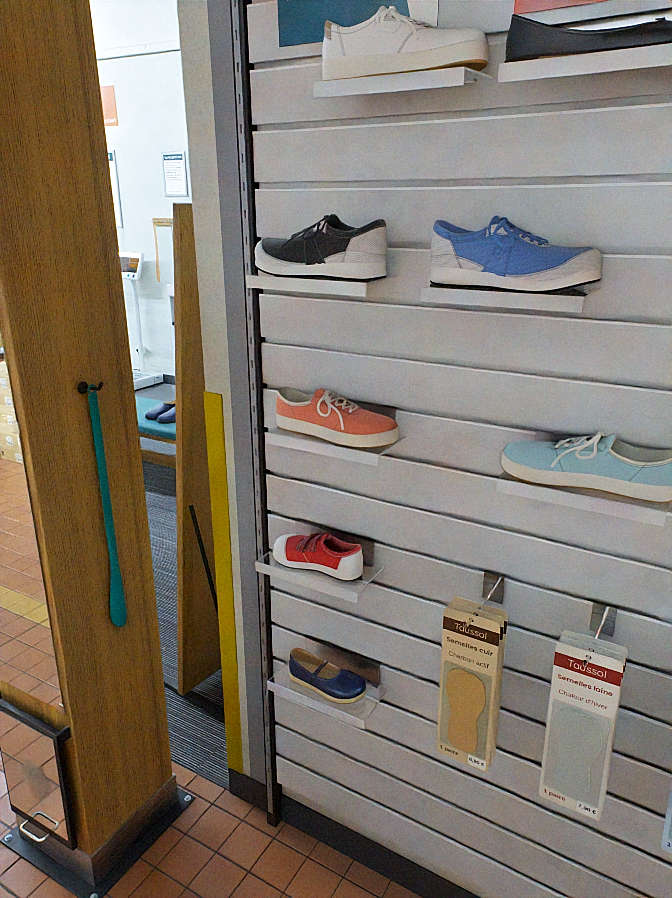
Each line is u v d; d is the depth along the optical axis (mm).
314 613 1584
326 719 1666
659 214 997
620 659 1119
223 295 1478
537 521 1231
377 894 1705
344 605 1529
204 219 1444
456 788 1516
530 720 1369
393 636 1482
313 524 1509
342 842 1793
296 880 1739
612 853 1358
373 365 1310
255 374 1451
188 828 1880
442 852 1595
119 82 5691
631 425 1101
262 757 1875
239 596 1735
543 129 1042
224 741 2176
